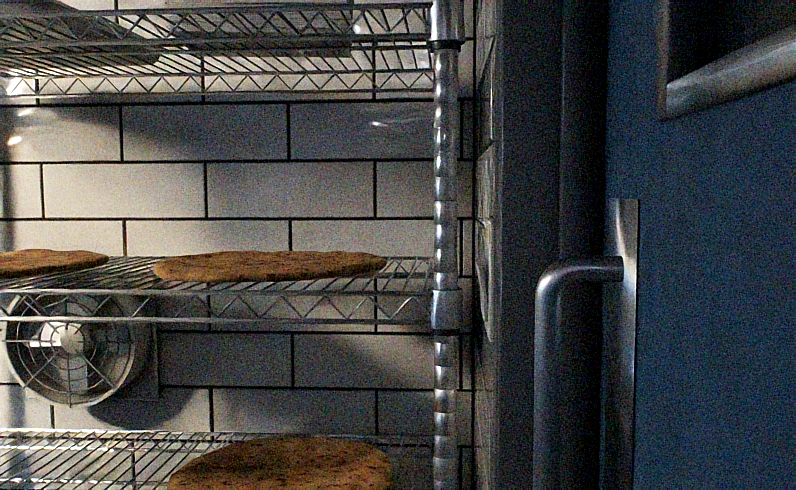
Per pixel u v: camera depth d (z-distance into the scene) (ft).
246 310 4.161
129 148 4.126
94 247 4.193
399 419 4.153
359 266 2.884
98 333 4.047
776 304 0.881
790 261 0.846
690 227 1.191
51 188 4.179
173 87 4.082
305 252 3.514
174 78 4.077
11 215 4.213
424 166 4.019
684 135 1.221
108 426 4.283
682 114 1.214
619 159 1.678
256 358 4.182
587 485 1.902
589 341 1.869
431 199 4.031
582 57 1.808
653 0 1.404
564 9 1.804
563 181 1.838
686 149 1.211
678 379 1.252
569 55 1.810
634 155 1.544
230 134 4.080
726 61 1.005
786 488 0.856
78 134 4.143
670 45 1.276
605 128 1.825
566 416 1.890
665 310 1.326
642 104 1.482
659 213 1.363
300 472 3.251
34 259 3.386
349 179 4.053
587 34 1.802
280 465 3.343
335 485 3.106
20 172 4.186
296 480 3.161
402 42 3.966
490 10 2.603
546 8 1.842
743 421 0.979
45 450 4.325
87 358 4.195
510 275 1.908
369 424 4.169
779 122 0.873
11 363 3.985
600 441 1.882
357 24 3.976
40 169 4.184
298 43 3.016
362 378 4.148
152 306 4.141
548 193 1.882
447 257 2.427
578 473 1.901
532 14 1.846
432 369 4.116
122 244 4.180
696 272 1.162
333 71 3.668
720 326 1.061
